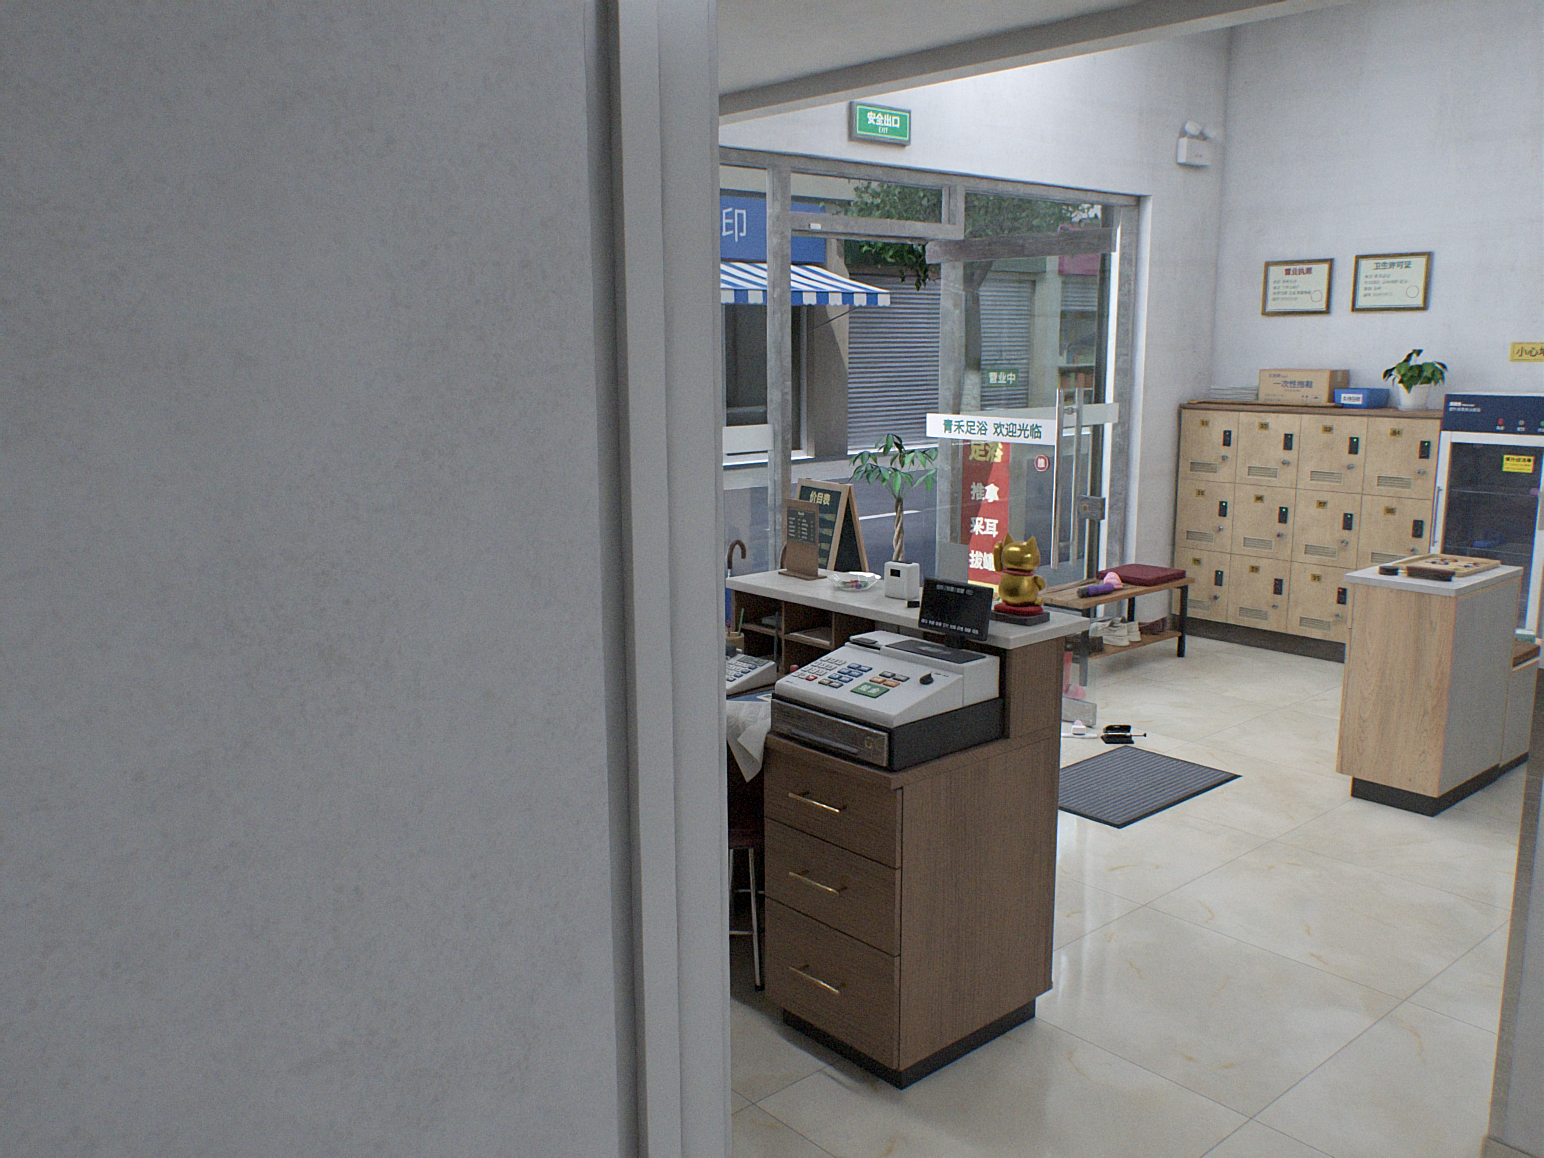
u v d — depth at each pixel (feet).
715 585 2.835
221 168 1.864
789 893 10.472
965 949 10.200
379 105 2.021
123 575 1.839
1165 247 23.840
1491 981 11.728
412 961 2.264
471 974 2.357
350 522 2.075
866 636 10.821
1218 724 19.530
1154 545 24.964
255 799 2.021
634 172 2.506
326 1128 2.185
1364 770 16.268
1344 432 22.413
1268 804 16.186
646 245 2.547
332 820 2.120
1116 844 14.933
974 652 10.255
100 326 1.776
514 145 2.201
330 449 2.036
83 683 1.820
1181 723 19.590
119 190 1.771
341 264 2.010
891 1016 9.751
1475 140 21.425
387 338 2.080
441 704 2.239
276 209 1.927
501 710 2.330
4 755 1.759
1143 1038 10.803
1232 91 24.427
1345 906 13.283
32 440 1.735
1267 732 19.125
